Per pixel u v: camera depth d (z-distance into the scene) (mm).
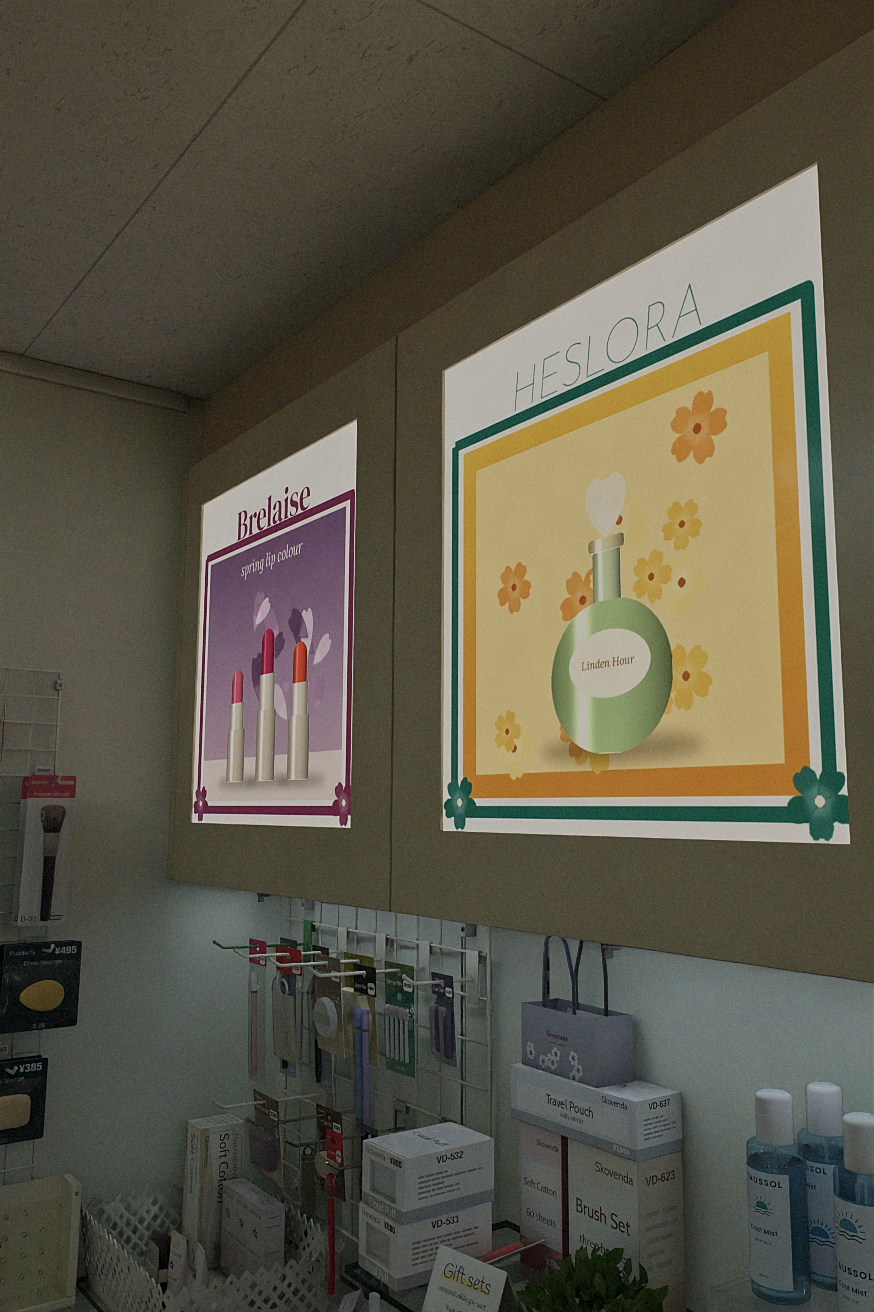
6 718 1489
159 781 1606
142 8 875
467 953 1268
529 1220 1079
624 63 936
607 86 966
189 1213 1492
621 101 966
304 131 1032
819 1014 905
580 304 950
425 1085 1347
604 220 925
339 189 1129
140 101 990
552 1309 886
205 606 1575
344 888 1179
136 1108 1533
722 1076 980
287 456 1385
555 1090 1054
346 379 1275
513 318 1018
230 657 1488
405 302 1239
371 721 1163
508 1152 1209
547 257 985
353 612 1225
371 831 1144
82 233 1218
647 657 847
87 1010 1508
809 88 760
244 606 1466
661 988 1048
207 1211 1476
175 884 1603
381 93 977
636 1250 957
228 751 1467
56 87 971
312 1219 1469
